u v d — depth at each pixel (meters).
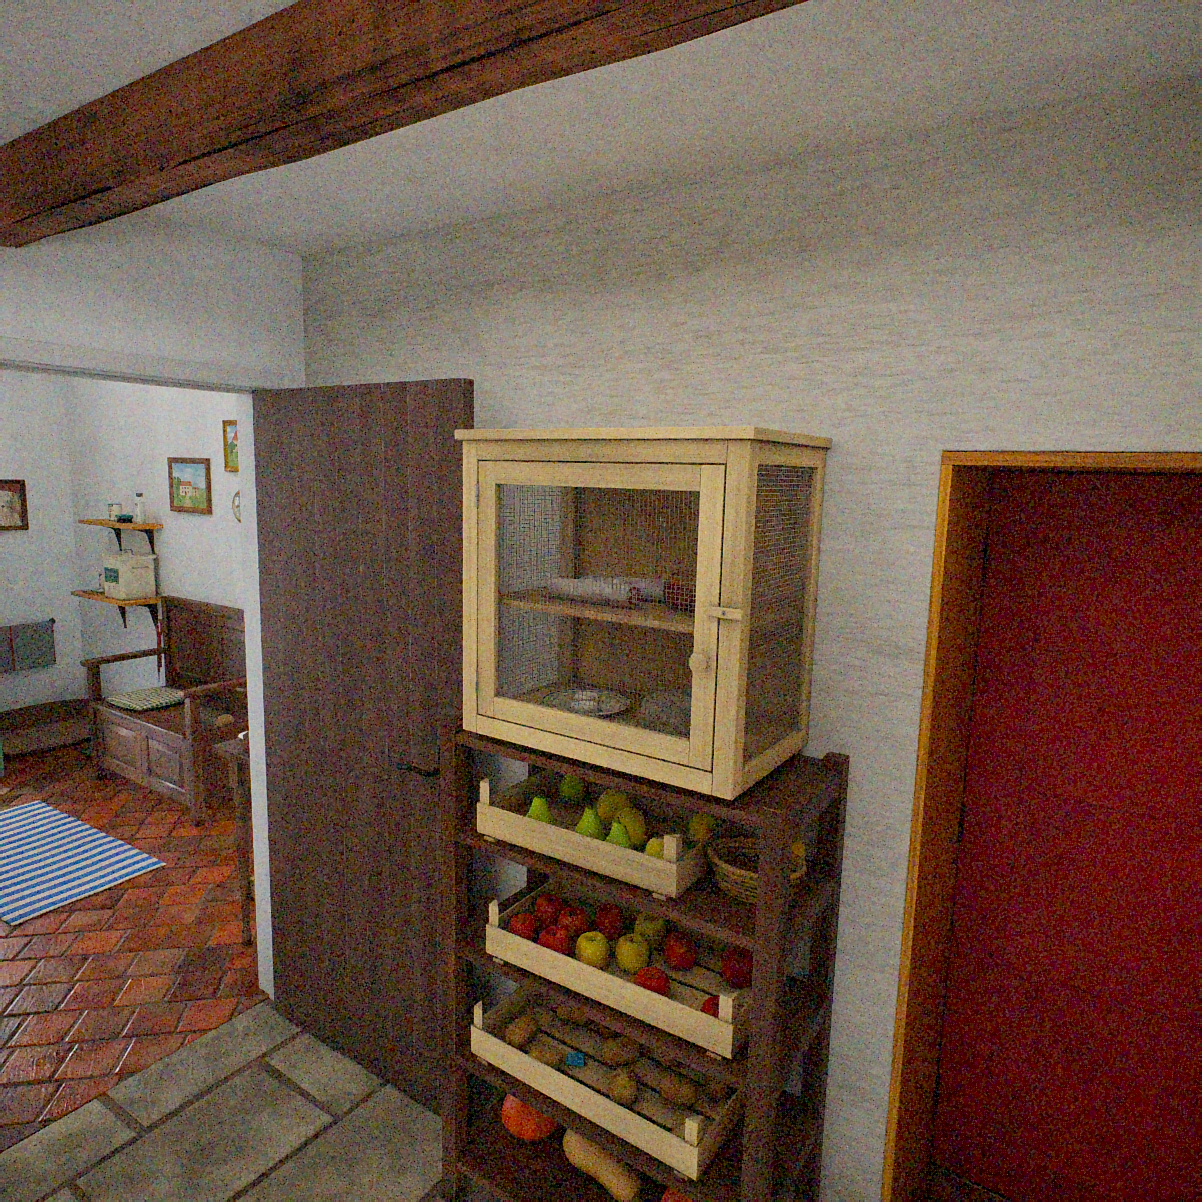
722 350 1.733
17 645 5.148
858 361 1.577
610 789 1.850
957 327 1.473
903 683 1.593
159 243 2.123
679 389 1.800
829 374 1.611
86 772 4.657
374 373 2.344
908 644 1.580
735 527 1.344
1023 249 1.402
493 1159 1.954
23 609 5.217
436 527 2.006
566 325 1.952
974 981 2.016
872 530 1.596
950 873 1.952
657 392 1.832
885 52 1.211
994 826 1.952
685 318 1.774
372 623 2.179
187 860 3.656
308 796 2.423
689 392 1.787
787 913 1.431
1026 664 1.876
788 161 1.613
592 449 1.488
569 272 1.931
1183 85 1.259
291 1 1.117
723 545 1.361
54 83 1.378
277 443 2.330
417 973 2.225
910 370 1.526
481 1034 1.878
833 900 1.672
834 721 1.680
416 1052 2.263
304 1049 2.490
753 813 1.412
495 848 1.766
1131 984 1.828
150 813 4.146
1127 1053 1.847
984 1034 2.015
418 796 2.147
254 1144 2.137
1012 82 1.292
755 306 1.682
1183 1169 1.809
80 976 2.815
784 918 1.420
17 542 5.152
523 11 0.906
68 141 1.500
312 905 2.470
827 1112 1.781
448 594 2.007
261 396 2.349
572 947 1.853
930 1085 2.021
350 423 2.145
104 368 2.032
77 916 3.186
